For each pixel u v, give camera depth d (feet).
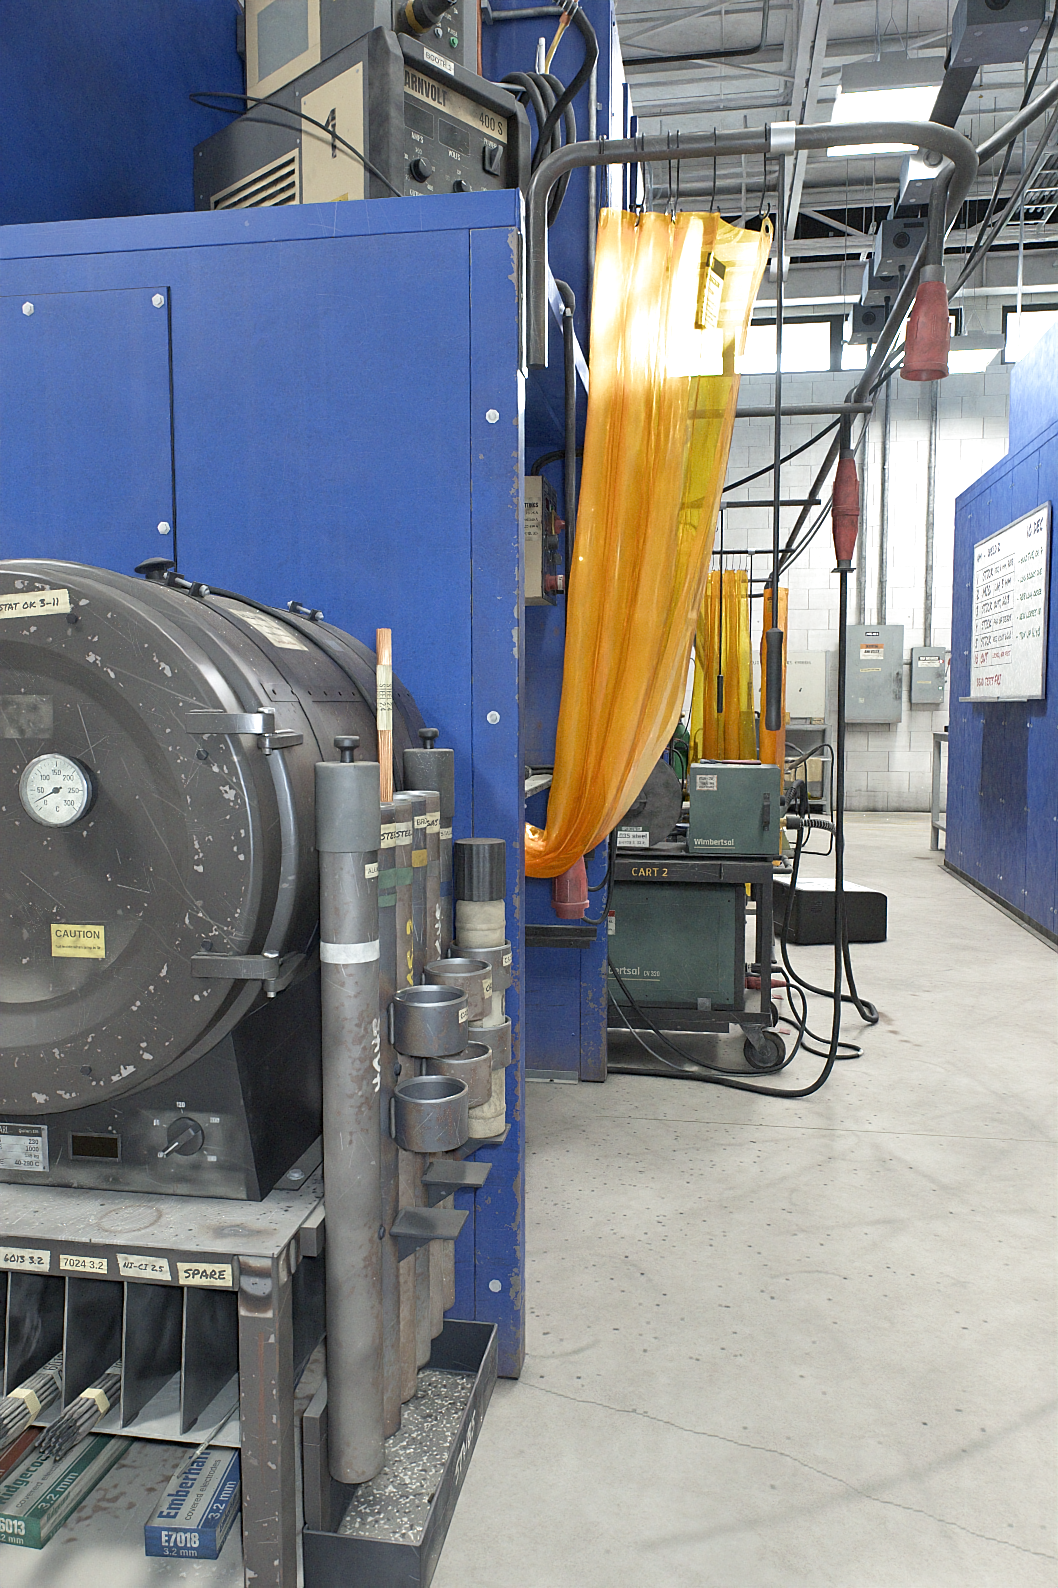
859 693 36.525
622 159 5.549
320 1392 3.841
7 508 6.091
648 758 11.206
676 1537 4.907
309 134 7.227
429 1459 4.413
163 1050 3.567
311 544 5.861
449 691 5.805
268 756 3.653
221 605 4.276
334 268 5.733
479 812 5.828
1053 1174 8.676
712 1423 5.683
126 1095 3.832
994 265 35.163
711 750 27.449
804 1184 8.498
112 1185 3.900
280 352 5.810
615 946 11.346
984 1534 4.924
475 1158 5.973
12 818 3.646
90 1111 3.892
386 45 6.681
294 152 7.345
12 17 7.141
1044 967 15.443
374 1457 3.751
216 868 3.493
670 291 36.742
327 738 4.125
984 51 15.959
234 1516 4.067
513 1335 6.013
